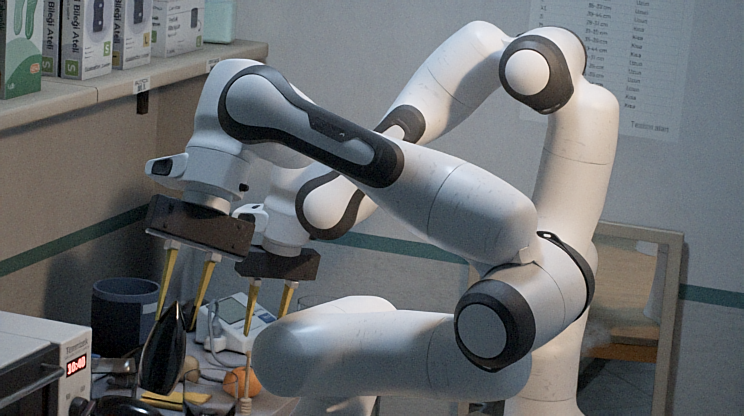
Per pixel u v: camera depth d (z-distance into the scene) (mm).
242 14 3779
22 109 2916
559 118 2946
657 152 3535
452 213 2338
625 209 3577
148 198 3903
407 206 2364
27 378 2762
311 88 3756
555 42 2916
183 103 3862
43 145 3477
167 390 2489
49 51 3193
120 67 3311
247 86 2403
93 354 3399
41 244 3522
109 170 3729
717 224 3520
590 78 3552
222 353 3595
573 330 3054
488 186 2342
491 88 3001
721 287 3539
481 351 2304
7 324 2911
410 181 2357
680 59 3486
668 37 3486
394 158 2351
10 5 2939
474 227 2328
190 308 3700
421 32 3654
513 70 2890
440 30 3640
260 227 3154
